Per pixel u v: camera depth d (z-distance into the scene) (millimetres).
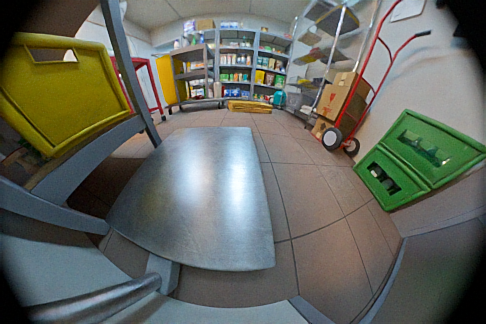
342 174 347
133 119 199
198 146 294
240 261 92
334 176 333
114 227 69
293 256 134
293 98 1047
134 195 135
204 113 940
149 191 154
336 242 131
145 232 92
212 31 762
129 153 365
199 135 353
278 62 1273
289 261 126
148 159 232
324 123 581
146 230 95
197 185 187
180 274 92
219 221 138
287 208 232
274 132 615
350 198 232
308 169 359
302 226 188
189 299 57
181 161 237
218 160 249
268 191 275
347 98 297
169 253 82
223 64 1350
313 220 196
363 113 309
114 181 206
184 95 1080
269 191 275
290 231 182
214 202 164
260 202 170
